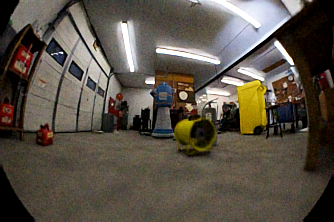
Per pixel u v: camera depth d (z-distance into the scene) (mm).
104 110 3376
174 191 369
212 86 6117
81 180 299
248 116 2027
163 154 1037
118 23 1930
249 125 1964
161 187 405
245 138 1575
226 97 7925
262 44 2028
